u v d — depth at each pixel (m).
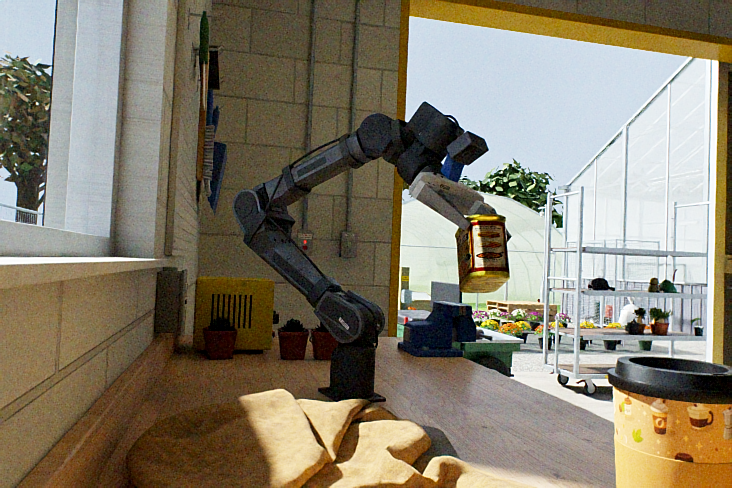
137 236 1.013
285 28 2.591
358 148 0.925
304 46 2.608
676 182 11.502
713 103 3.448
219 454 0.572
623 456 0.367
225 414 0.644
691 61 11.275
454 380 1.111
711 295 3.394
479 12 2.869
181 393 0.914
